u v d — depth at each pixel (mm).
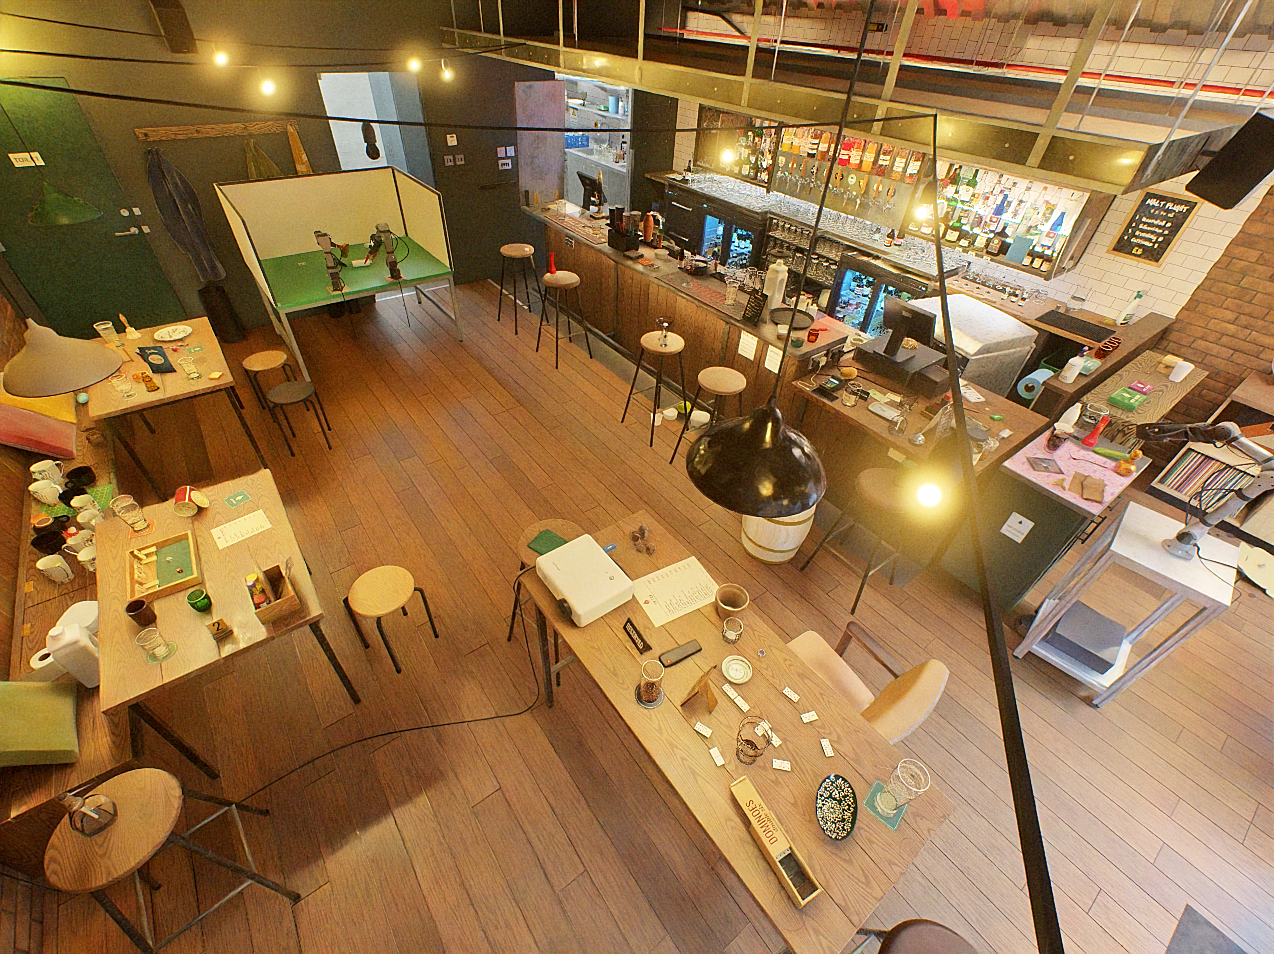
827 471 3804
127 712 2141
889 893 2182
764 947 2040
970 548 3147
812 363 3442
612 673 1758
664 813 2361
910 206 4669
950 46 4442
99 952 1951
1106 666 2749
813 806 1491
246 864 2162
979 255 4390
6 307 4240
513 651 2909
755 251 6053
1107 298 4234
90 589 2556
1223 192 2006
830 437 3675
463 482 3884
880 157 4762
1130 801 2479
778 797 1504
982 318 4021
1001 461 3060
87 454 3261
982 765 2571
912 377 3409
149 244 4644
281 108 4669
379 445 4154
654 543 2185
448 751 2514
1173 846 2351
